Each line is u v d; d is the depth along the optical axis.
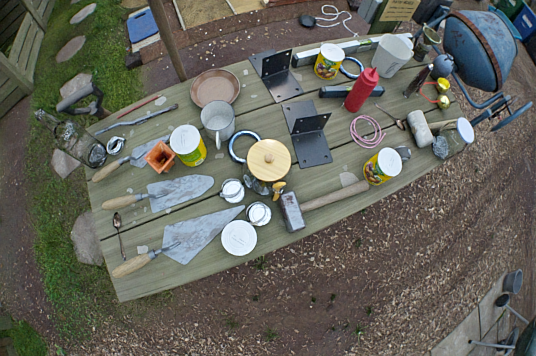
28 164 1.489
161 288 0.618
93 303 1.272
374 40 0.780
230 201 0.663
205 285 1.353
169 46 0.532
